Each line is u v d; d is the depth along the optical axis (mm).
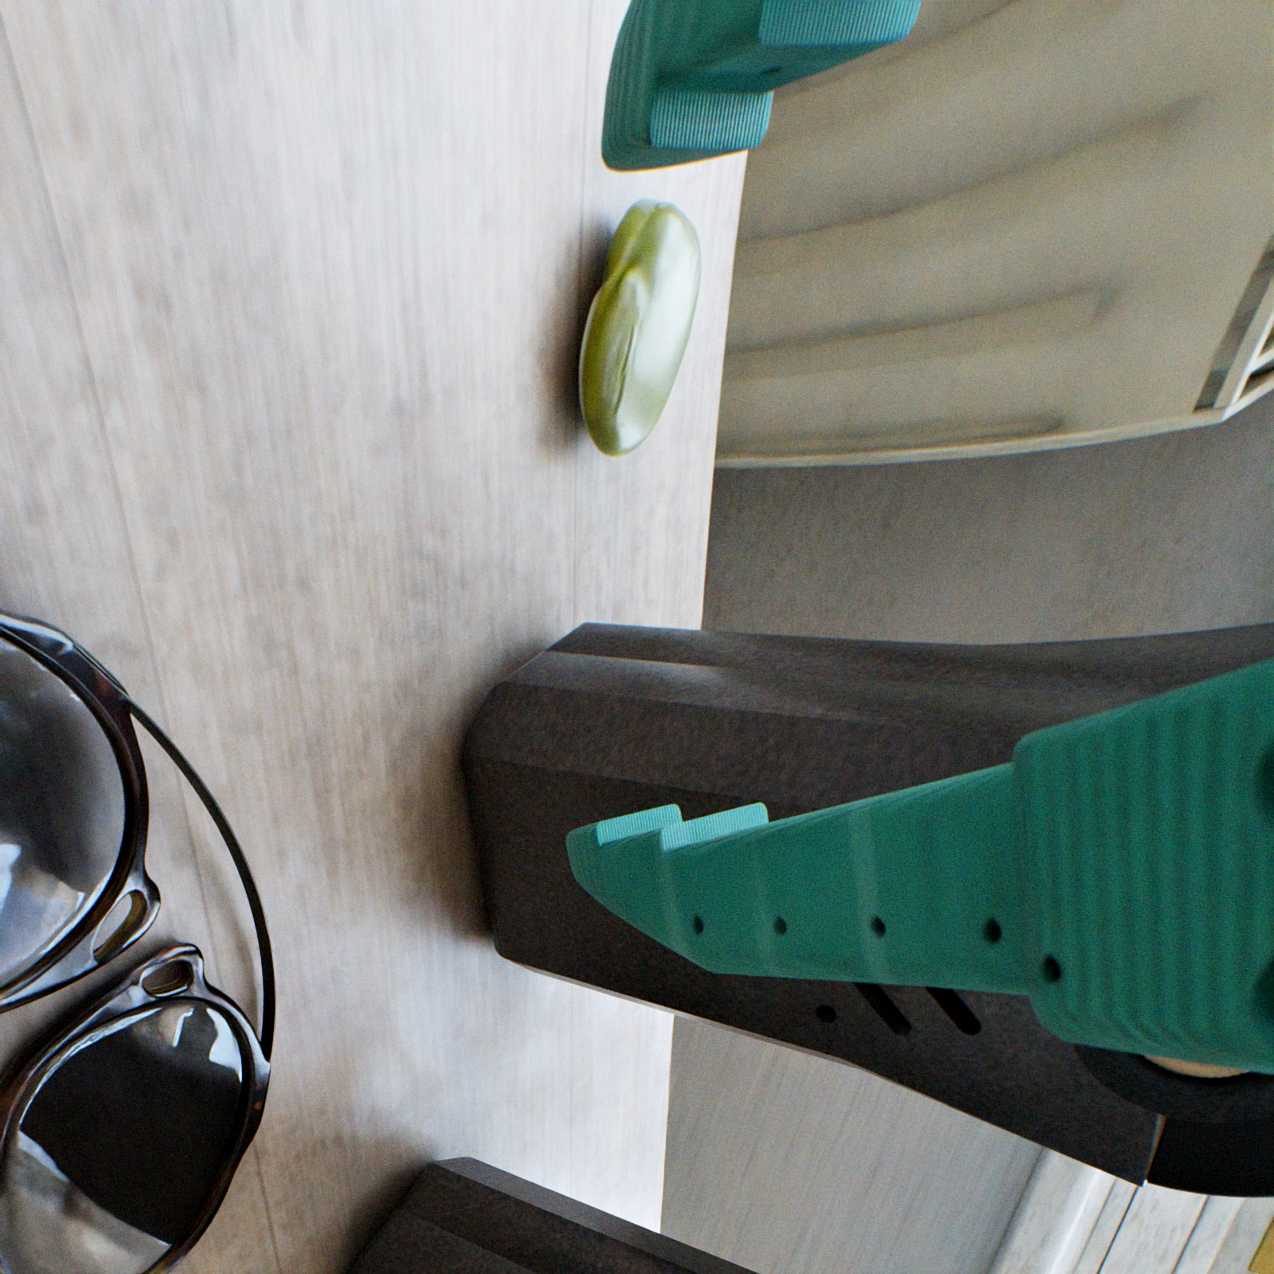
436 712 184
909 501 695
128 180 128
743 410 617
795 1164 770
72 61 122
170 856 156
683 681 171
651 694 170
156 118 128
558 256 173
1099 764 63
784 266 588
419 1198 212
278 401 146
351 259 148
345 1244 214
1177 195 507
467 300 163
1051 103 519
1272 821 57
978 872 82
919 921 88
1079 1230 637
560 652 187
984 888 82
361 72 144
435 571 174
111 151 126
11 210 121
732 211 198
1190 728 59
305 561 156
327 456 154
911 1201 729
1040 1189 627
